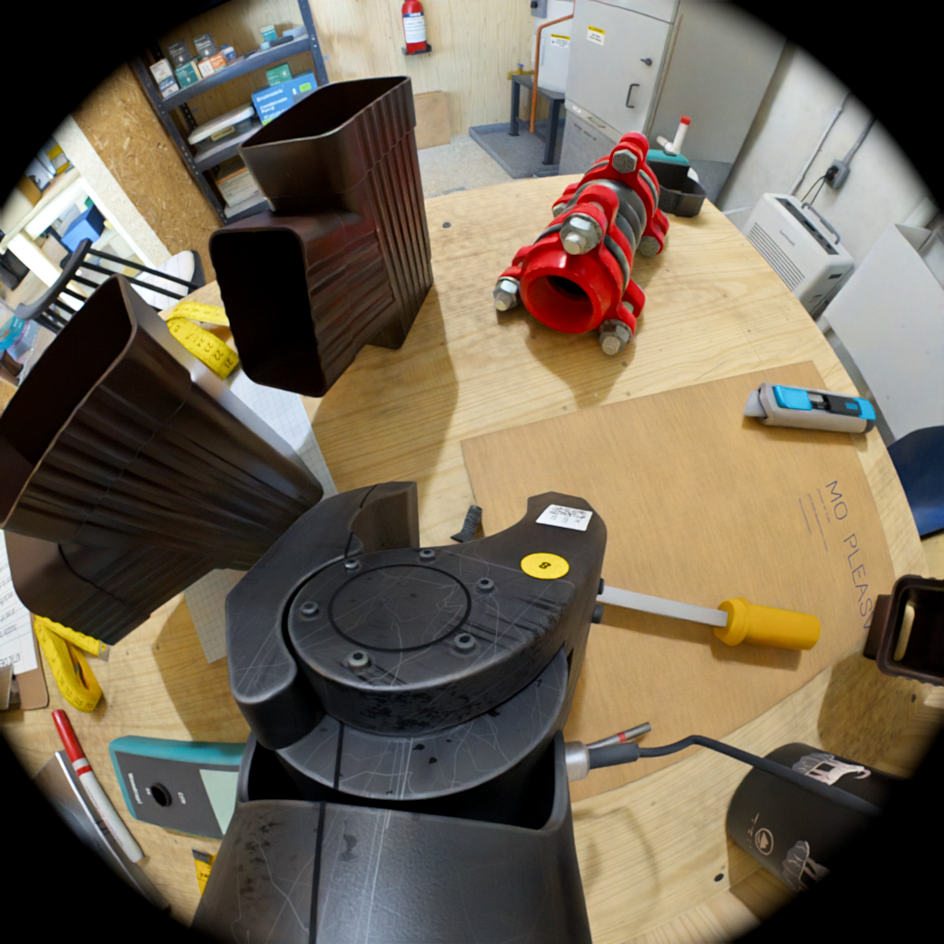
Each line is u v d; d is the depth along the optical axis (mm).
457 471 212
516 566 80
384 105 112
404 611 65
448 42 1204
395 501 133
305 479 183
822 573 177
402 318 224
